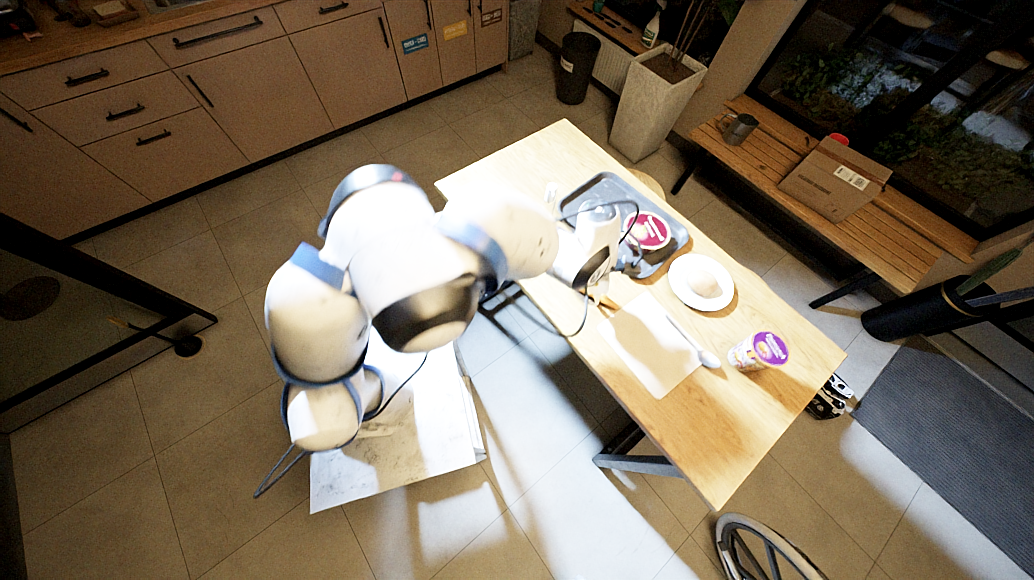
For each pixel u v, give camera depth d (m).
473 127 2.634
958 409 1.805
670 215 1.063
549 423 1.681
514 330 1.894
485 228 0.335
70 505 1.443
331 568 1.389
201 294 1.904
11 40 1.421
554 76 2.981
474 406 1.571
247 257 2.024
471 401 1.579
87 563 1.361
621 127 2.426
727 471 0.762
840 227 1.759
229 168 2.163
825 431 1.726
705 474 0.757
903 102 1.669
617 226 0.626
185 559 1.381
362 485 0.773
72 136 1.636
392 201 0.329
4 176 1.596
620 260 0.779
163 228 2.088
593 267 0.617
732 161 1.944
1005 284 1.629
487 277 0.432
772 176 1.905
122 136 1.745
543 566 1.425
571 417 1.699
